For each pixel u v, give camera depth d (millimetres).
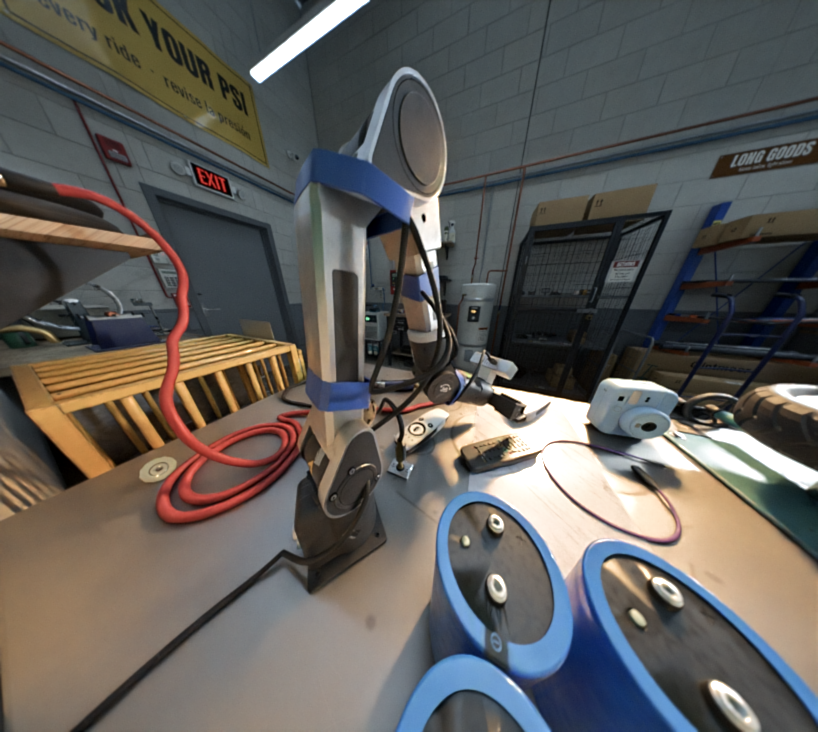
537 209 1819
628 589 97
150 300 1651
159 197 1642
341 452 147
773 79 1368
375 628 164
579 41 1644
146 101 1497
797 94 1352
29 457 506
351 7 1320
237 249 2256
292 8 2317
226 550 213
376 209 131
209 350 603
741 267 1698
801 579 194
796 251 1562
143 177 1533
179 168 1662
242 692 137
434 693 71
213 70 1788
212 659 150
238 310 2352
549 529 233
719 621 88
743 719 65
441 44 1990
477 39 1877
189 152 1707
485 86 1963
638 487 286
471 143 2159
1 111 1080
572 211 1717
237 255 2265
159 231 1643
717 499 269
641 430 354
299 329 3032
